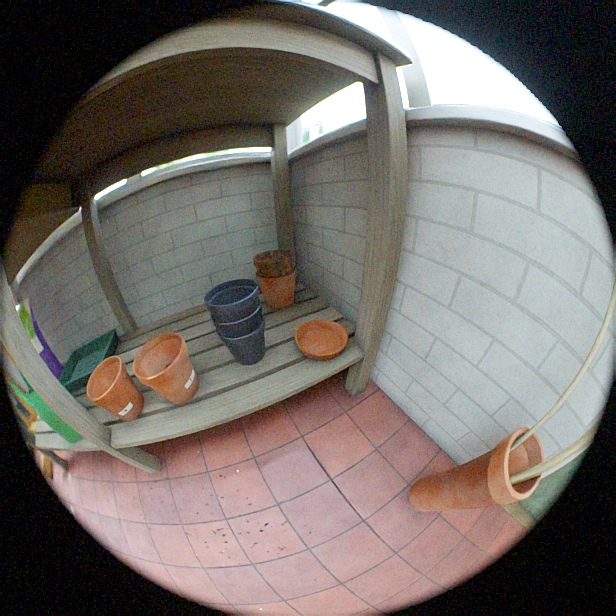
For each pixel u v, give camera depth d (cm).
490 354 21.3
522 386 14.4
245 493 28.5
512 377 16.7
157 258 52.6
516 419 14.3
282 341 46.8
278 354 42.6
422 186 24.0
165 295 60.8
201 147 35.1
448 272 26.5
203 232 58.5
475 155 12.2
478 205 16.6
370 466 34.5
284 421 47.8
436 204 23.4
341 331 45.7
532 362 12.8
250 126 38.0
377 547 13.7
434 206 23.9
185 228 53.9
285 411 50.7
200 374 38.2
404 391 45.3
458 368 28.4
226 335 33.3
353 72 8.8
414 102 14.4
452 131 12.7
